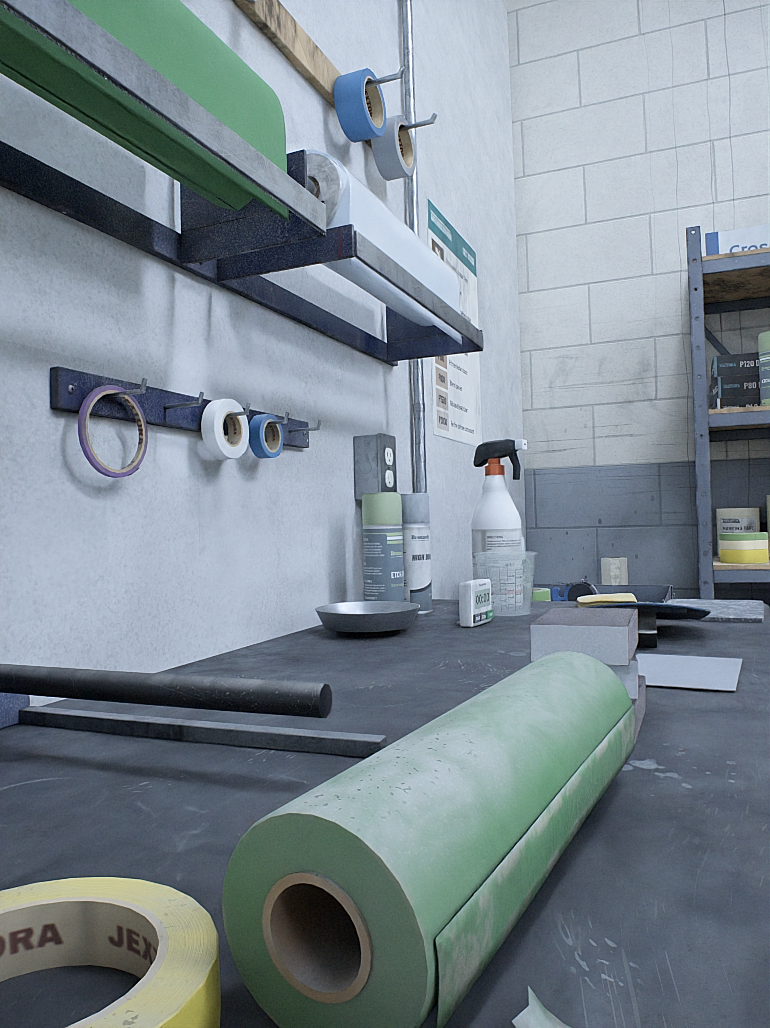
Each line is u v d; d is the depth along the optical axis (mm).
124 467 743
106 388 716
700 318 1878
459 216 1916
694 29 2293
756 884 301
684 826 362
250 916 222
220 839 364
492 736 291
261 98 703
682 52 2309
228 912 227
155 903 255
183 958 222
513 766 280
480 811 244
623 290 2392
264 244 801
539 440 2505
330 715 597
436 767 253
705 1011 223
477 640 946
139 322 798
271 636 1027
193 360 884
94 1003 236
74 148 715
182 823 385
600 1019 222
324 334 1195
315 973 217
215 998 220
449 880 212
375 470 1268
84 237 726
